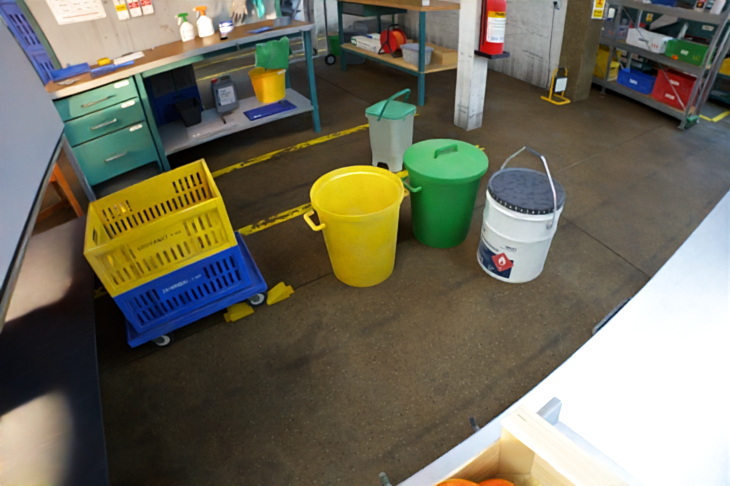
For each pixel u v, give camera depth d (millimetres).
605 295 1589
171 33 2363
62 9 1890
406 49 3201
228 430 1155
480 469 310
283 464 1076
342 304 1597
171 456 1060
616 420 402
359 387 1301
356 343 1446
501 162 2503
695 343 474
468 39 2459
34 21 1843
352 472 1064
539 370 1326
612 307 1533
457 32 4486
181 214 1134
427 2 2797
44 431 879
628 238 1887
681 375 437
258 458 1086
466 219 1770
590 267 1729
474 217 2040
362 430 1176
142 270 1236
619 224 1982
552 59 3533
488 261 1683
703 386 419
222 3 2449
